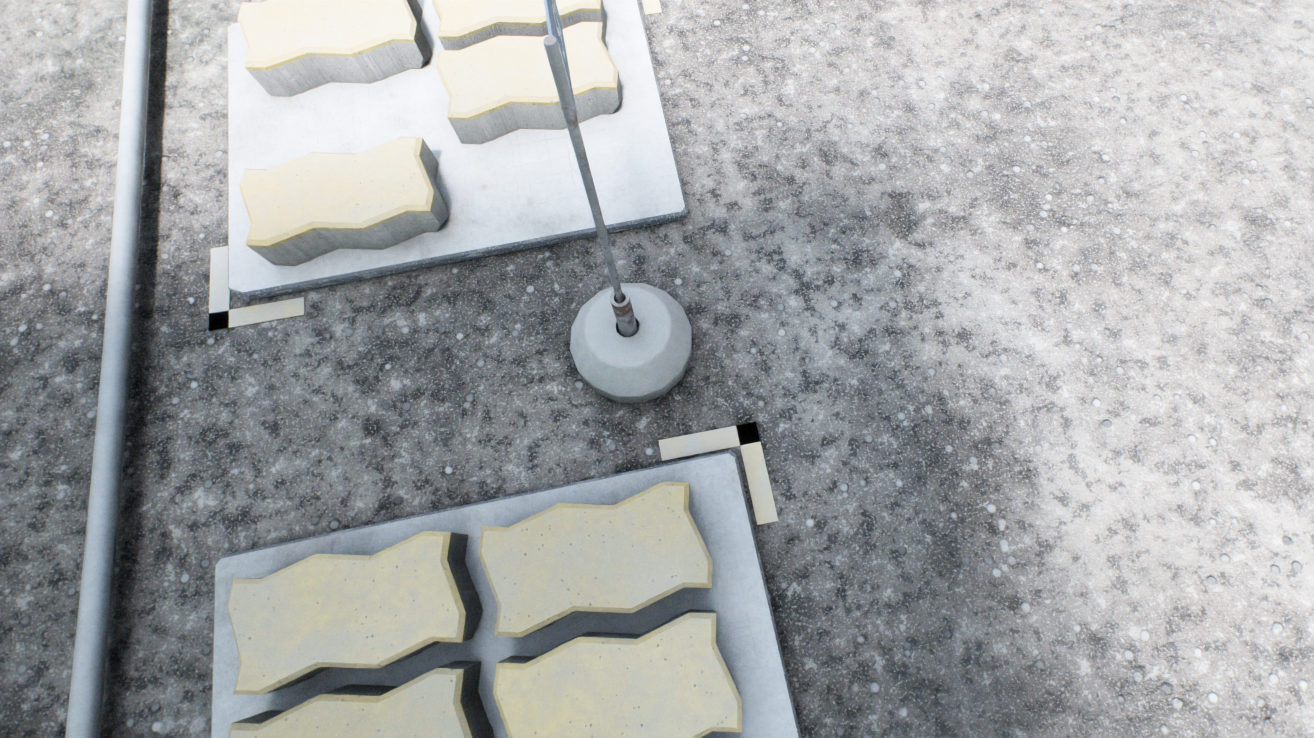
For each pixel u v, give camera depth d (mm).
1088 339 802
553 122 858
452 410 778
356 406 780
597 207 502
